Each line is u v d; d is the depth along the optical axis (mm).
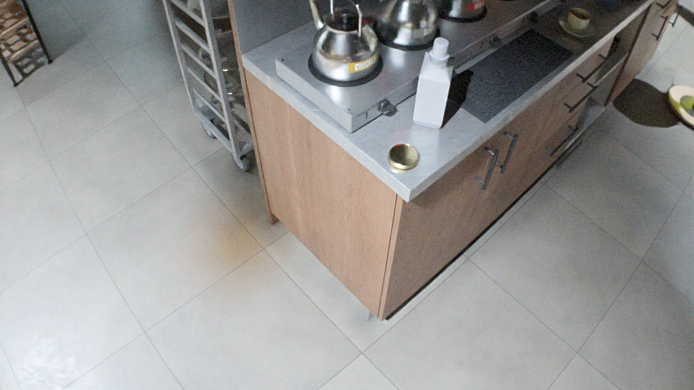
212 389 1634
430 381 1665
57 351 1681
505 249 2013
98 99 2607
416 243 1413
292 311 1839
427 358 1721
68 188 2198
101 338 1732
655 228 2070
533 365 1689
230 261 1972
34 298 1820
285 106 1343
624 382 1619
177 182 2227
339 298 1876
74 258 1955
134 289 1876
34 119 2516
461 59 1327
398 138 1171
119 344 1722
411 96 1266
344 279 1756
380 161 1125
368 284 1596
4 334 1702
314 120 1244
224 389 1637
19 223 2060
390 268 1393
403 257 1409
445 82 1068
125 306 1826
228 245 2019
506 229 2077
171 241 2025
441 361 1713
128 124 2473
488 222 1933
